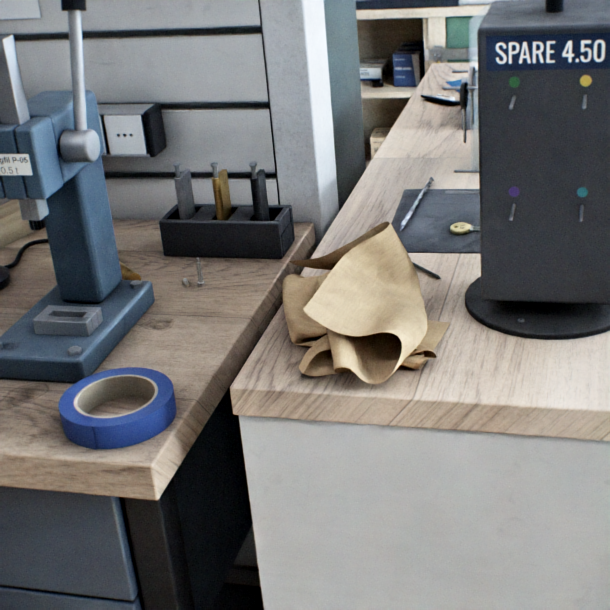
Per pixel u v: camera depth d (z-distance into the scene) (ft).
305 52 4.529
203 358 3.755
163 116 4.831
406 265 3.385
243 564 5.912
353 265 3.305
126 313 3.950
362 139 6.796
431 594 3.326
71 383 3.671
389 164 4.889
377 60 13.459
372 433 3.115
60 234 3.896
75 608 3.673
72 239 3.892
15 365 3.690
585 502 3.032
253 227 4.461
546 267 3.233
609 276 3.194
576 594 3.183
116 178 5.041
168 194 5.002
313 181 4.783
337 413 3.100
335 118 6.096
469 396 2.997
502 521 3.135
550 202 3.140
